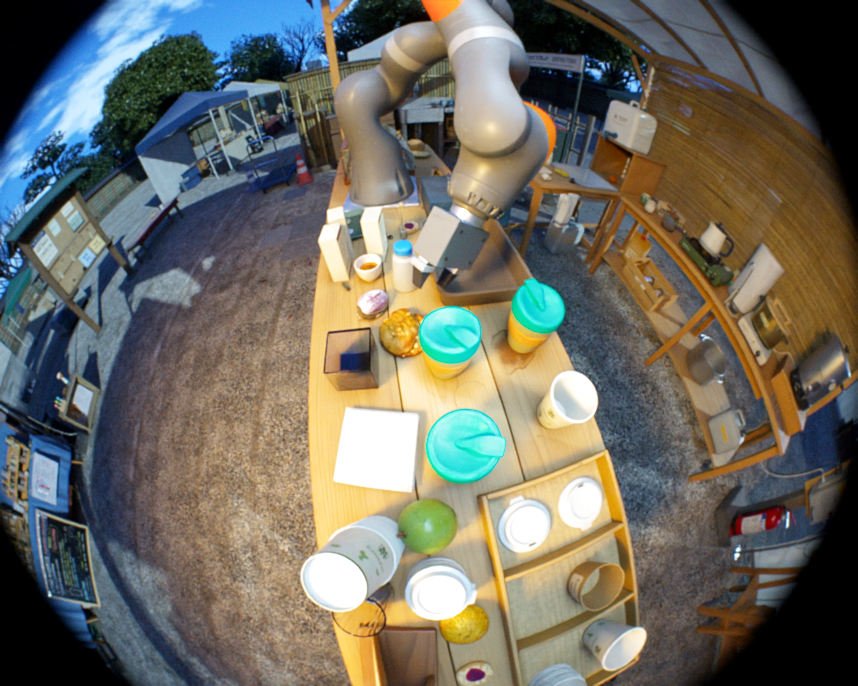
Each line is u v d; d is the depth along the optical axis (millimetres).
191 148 4640
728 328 644
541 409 371
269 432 1212
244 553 827
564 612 193
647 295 1255
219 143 3738
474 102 225
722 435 660
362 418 394
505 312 522
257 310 1727
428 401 425
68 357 1591
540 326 365
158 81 4680
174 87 5963
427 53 345
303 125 2710
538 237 2060
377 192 749
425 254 366
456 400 423
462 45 224
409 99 2745
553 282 1743
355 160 690
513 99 206
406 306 541
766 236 412
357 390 441
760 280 462
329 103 2663
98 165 7187
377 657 137
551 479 329
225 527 885
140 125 5959
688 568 476
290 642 536
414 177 908
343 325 521
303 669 429
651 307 1227
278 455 1150
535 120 228
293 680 354
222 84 14847
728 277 663
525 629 188
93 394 1221
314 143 3146
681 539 632
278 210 2640
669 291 1230
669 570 536
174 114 2656
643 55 544
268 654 449
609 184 1315
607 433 1109
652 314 1251
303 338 1563
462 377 446
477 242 393
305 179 3017
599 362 1358
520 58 213
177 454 1088
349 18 11992
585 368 1358
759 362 447
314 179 3107
